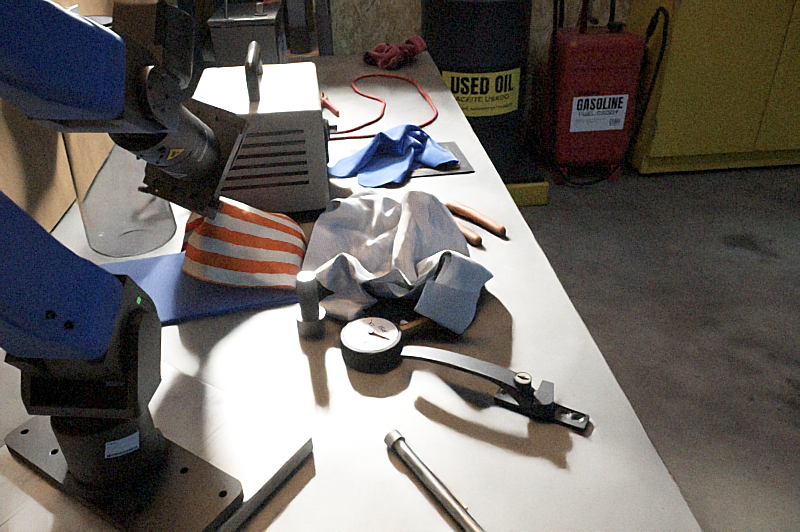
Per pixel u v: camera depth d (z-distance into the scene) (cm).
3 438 53.9
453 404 56.1
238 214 72.0
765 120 295.8
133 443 44.8
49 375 42.8
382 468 50.3
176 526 43.3
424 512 46.7
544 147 312.9
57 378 43.5
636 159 312.1
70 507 46.0
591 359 60.8
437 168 100.0
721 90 286.9
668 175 313.9
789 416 175.6
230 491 45.6
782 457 163.6
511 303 69.0
